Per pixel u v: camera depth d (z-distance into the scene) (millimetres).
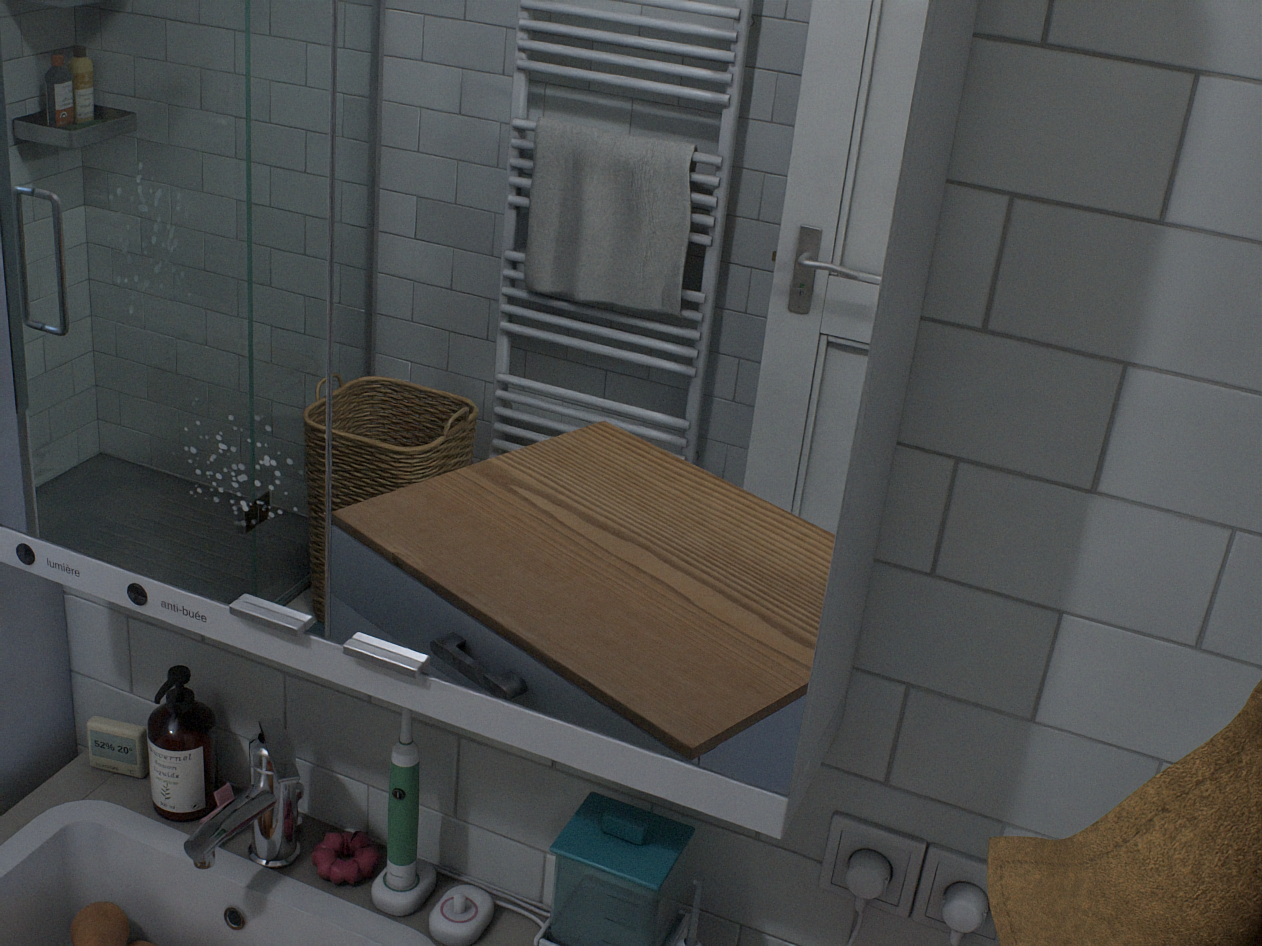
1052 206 1022
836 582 1040
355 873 1474
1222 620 1078
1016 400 1084
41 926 1500
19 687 1585
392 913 1449
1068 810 1191
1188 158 972
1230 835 408
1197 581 1076
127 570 1310
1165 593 1089
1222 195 971
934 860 1252
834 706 1185
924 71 879
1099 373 1051
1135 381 1042
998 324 1069
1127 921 410
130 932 1542
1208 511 1053
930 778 1235
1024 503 1111
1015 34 990
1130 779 1157
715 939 1402
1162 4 944
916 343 1101
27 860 1479
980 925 1236
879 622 1201
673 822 1307
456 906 1428
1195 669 1101
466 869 1509
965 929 1237
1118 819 423
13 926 1465
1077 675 1144
